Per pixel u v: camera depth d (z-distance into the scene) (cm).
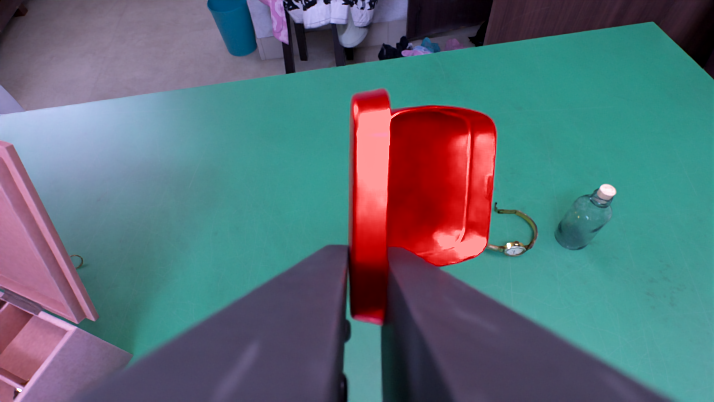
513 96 64.8
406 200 15.3
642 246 48.3
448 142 15.5
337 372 5.3
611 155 56.6
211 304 47.8
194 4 227.5
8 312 38.7
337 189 56.4
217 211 55.6
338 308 5.3
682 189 52.5
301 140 62.3
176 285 49.5
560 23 93.0
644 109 61.2
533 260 48.2
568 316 44.1
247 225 53.9
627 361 41.1
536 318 44.2
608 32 72.7
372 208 8.9
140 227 54.9
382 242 9.0
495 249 48.1
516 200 53.3
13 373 38.0
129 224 55.3
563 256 48.3
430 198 15.7
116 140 65.1
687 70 65.6
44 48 211.7
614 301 44.7
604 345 42.2
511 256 48.4
